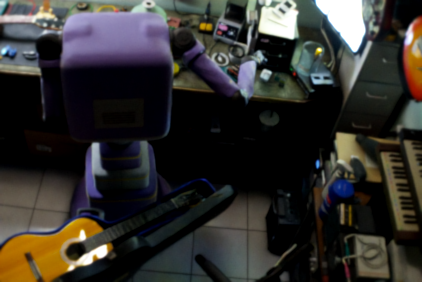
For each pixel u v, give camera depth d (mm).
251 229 2894
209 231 2854
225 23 2614
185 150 2862
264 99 2459
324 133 2859
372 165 2263
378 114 2599
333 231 1924
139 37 1866
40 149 2941
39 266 1990
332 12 2451
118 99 1888
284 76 2558
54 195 2873
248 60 2205
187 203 2295
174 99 2778
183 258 2729
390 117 2675
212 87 1988
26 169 2959
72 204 2670
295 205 2676
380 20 1861
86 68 1770
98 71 1785
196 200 2334
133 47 1822
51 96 1930
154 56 1813
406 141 1884
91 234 2114
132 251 1768
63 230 2107
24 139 2966
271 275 1697
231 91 1977
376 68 2348
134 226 2158
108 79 1814
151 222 2212
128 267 1850
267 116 2566
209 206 2102
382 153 1911
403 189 1804
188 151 2881
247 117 2887
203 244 2798
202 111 2927
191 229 2108
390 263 1830
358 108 2567
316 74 2475
